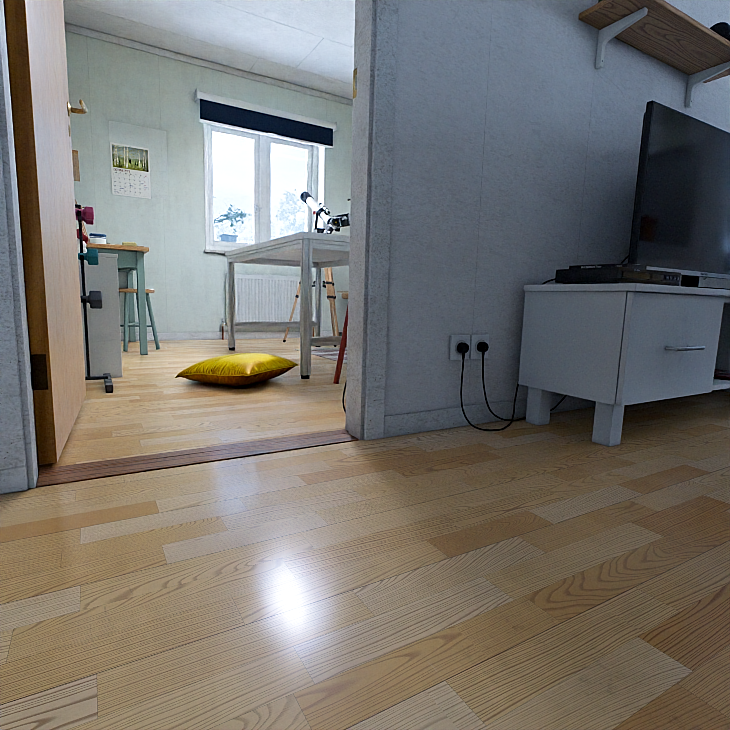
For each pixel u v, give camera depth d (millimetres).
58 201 1375
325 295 5097
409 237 1444
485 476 1183
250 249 3118
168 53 4029
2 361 970
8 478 1003
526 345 1677
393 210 1402
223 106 4239
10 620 623
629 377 1390
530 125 1630
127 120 3958
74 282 1682
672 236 1739
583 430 1641
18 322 985
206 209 4509
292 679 540
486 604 683
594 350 1452
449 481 1144
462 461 1289
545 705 514
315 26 3615
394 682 539
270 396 2052
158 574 733
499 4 1492
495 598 697
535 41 1588
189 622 628
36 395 1125
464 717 497
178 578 725
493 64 1513
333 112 4855
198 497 1015
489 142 1549
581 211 1825
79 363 1728
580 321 1488
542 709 509
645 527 935
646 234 1655
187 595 684
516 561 799
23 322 1004
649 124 1582
